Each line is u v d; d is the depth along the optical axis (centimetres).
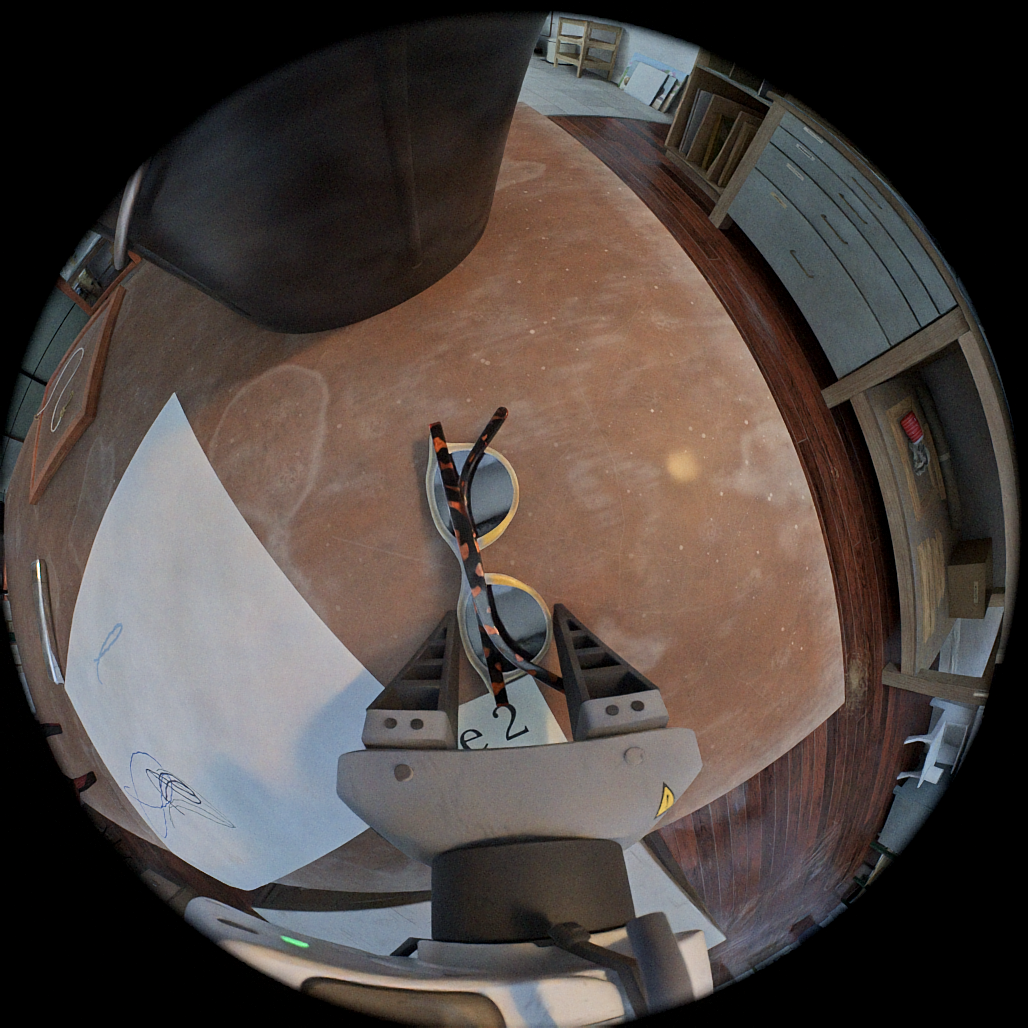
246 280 13.0
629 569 20.0
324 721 18.7
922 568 73.8
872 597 96.1
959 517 69.4
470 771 9.5
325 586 19.6
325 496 20.0
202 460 20.0
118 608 18.7
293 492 20.0
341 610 19.5
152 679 18.3
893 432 79.1
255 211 8.5
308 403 20.5
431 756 10.0
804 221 65.2
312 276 14.6
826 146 29.3
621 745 10.0
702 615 19.8
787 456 20.8
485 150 12.3
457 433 20.5
